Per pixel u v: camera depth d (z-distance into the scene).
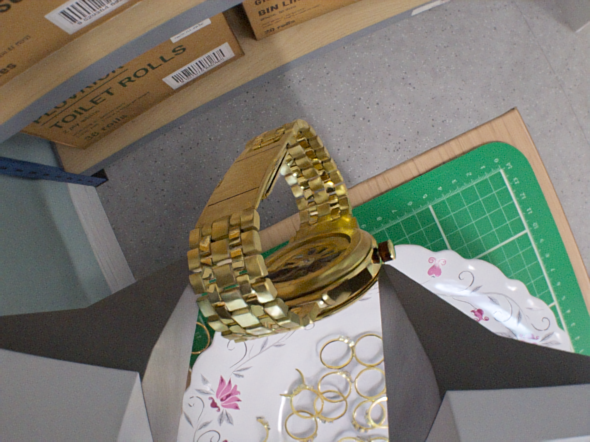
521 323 0.241
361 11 0.987
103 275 1.051
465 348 0.086
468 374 0.078
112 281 1.061
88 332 0.081
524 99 1.113
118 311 0.091
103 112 0.901
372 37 1.134
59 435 0.058
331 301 0.122
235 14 1.003
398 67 1.131
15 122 0.637
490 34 1.116
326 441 0.287
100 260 1.056
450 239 0.289
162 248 1.167
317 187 0.175
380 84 1.134
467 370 0.079
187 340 0.111
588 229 1.105
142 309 0.093
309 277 0.130
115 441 0.059
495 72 1.117
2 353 0.069
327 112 1.142
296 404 0.288
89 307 0.091
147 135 1.014
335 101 1.141
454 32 1.122
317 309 0.119
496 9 1.114
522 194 0.286
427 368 0.082
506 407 0.068
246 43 1.002
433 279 0.244
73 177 1.013
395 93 1.132
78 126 0.896
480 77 1.119
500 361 0.081
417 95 1.129
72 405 0.063
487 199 0.287
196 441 0.250
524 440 0.063
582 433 0.063
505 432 0.064
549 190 0.287
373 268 0.134
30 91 0.618
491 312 0.246
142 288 0.103
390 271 0.126
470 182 0.288
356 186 0.295
